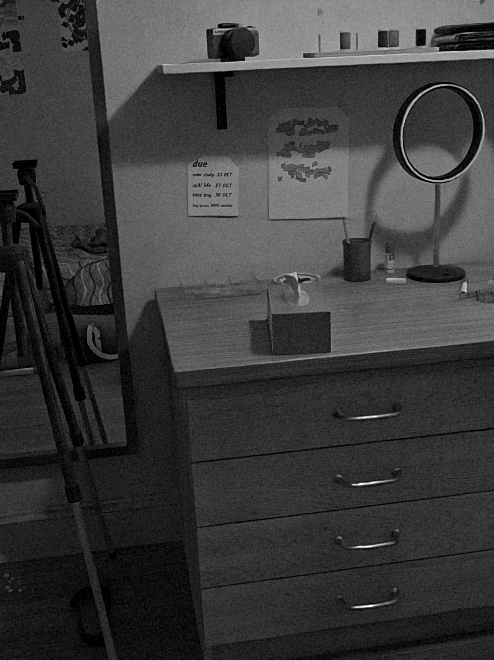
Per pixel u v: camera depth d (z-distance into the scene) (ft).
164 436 7.750
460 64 7.178
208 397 5.538
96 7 6.494
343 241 7.221
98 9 6.585
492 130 7.397
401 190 7.423
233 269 7.386
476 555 6.266
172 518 7.959
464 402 5.863
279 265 7.444
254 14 6.785
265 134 7.084
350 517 5.989
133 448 7.635
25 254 5.986
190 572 7.110
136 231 7.148
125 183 7.015
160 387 7.601
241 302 6.726
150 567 7.634
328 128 7.153
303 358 5.438
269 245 7.375
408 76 7.136
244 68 6.263
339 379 5.612
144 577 7.490
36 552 7.832
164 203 7.117
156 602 7.138
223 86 6.867
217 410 5.576
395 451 5.889
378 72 7.084
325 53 6.423
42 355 5.994
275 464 5.766
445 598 6.336
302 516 5.922
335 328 5.991
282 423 5.682
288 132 7.108
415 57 6.445
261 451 5.719
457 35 6.599
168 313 6.523
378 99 7.152
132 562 7.722
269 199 7.247
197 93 6.895
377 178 7.355
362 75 7.070
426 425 5.868
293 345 5.493
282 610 6.129
